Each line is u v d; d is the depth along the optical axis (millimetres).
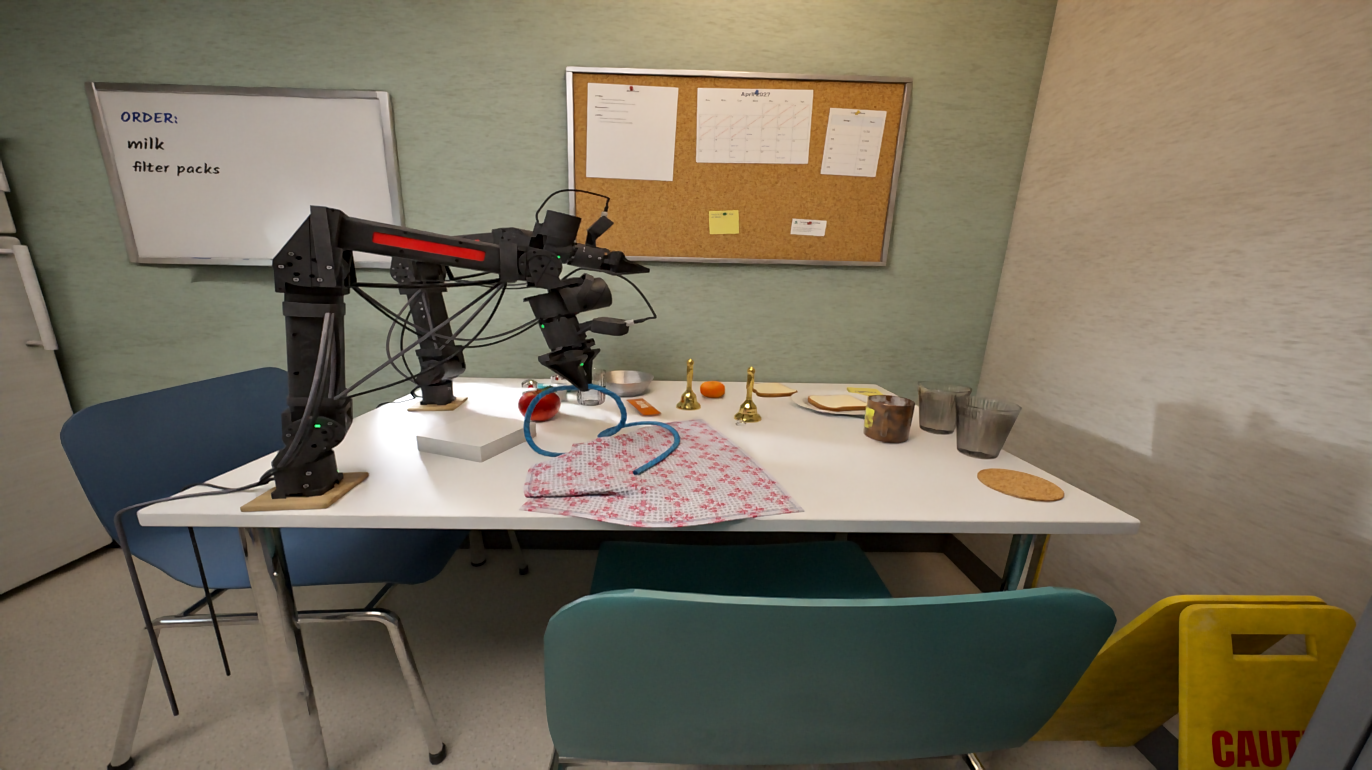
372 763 770
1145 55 855
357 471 639
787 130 1105
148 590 1173
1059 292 1028
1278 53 664
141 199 1119
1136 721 755
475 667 963
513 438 740
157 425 779
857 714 367
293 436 530
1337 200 600
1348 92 593
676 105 1087
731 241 1168
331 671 946
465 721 846
